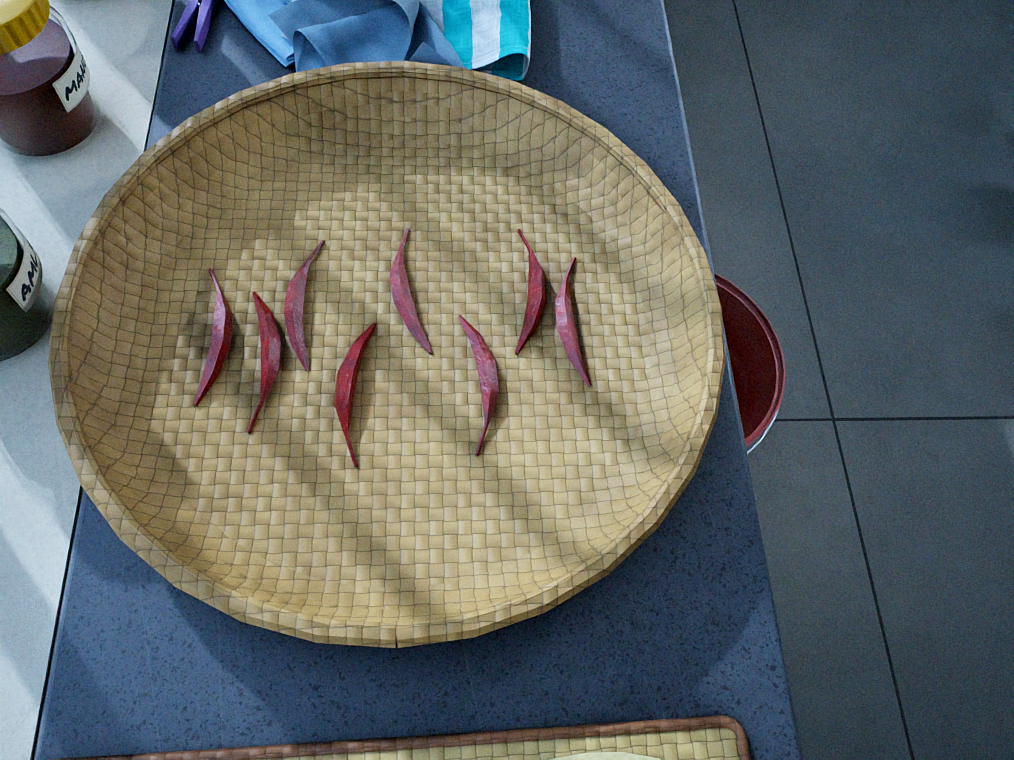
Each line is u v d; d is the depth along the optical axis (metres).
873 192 1.742
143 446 0.417
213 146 0.483
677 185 0.535
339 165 0.511
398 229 0.494
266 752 0.365
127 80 0.533
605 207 0.506
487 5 0.559
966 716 1.284
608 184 0.503
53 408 0.431
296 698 0.381
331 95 0.504
